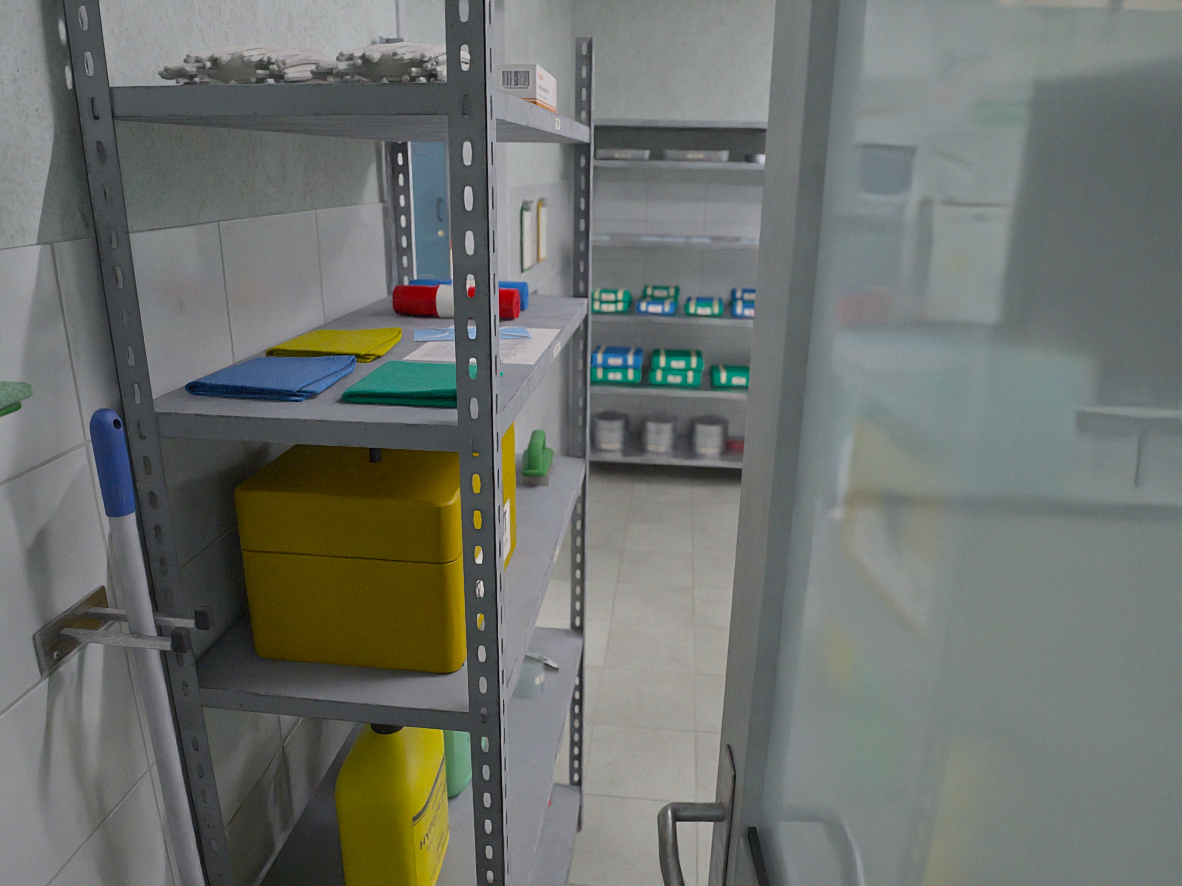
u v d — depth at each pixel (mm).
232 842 1153
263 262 1172
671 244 3926
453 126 745
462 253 780
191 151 991
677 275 4395
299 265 1286
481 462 844
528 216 3106
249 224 1127
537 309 1520
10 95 711
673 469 4582
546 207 3578
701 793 2203
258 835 1231
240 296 1115
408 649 1007
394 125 945
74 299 801
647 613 3100
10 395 570
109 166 789
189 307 997
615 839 2045
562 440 4472
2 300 711
